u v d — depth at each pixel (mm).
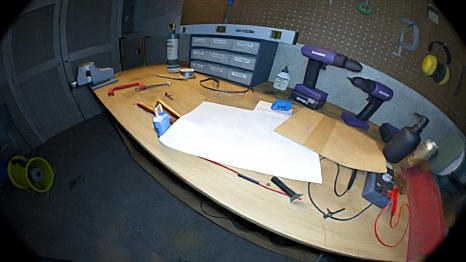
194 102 412
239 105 425
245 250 641
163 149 254
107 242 482
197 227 765
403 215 127
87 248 359
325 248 116
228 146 278
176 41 702
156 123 244
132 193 888
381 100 337
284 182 222
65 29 601
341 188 211
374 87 310
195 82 551
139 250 517
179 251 584
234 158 255
